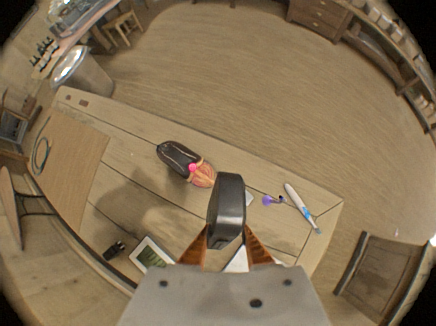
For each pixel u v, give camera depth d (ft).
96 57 5.881
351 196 3.984
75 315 1.582
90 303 2.214
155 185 1.868
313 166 4.255
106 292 2.914
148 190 1.875
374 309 1.487
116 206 1.876
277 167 1.777
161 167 1.892
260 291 0.270
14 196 2.002
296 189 1.722
